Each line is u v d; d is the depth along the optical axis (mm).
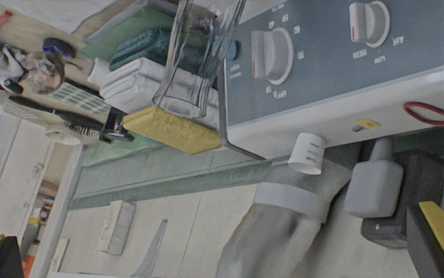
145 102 1311
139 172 1980
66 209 2381
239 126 1182
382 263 1063
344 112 969
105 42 1448
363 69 933
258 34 1073
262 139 1154
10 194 3421
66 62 1726
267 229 1136
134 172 2011
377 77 910
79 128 2083
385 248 1069
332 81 985
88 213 2208
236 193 1496
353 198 1013
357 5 896
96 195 2184
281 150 1178
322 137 1072
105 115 2031
